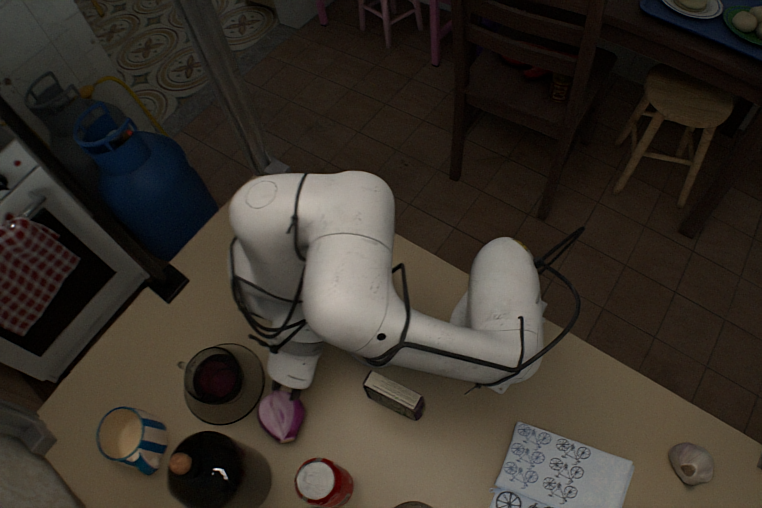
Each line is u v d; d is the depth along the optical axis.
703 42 1.204
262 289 0.587
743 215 1.786
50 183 1.232
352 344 0.438
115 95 1.860
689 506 0.653
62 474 0.749
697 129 2.008
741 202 1.815
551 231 1.823
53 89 1.529
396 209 1.925
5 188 1.102
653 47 1.305
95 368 0.839
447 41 2.389
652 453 0.697
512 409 0.752
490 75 1.601
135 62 2.564
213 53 0.727
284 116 2.224
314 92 2.284
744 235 1.744
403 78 2.278
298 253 0.484
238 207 0.479
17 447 0.732
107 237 1.490
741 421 1.429
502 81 1.583
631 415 0.728
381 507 0.699
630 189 1.884
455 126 1.737
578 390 0.756
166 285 0.892
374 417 0.765
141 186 1.432
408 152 2.057
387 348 0.443
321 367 0.810
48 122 1.460
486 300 0.545
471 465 0.717
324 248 0.444
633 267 1.724
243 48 2.509
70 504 0.711
